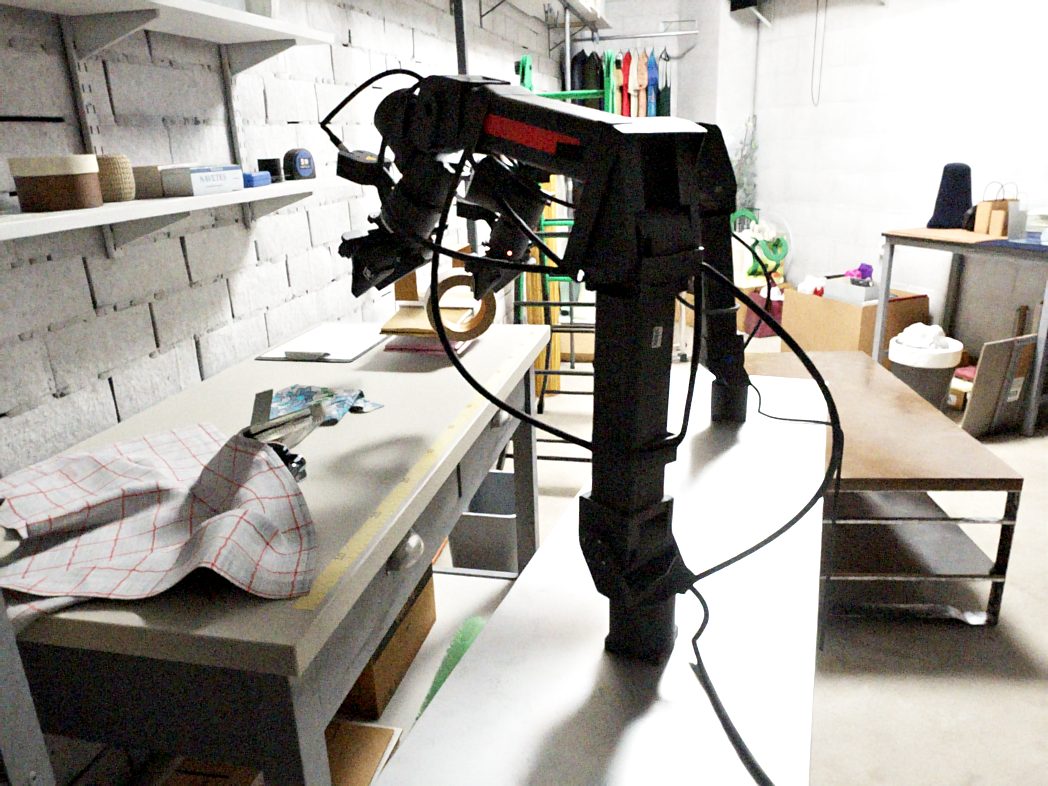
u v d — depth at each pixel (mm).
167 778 1462
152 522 930
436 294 653
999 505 2737
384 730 1456
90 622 752
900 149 4299
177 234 1504
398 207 798
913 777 1619
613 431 638
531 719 623
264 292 1812
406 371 1522
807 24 4786
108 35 1211
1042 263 3132
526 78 2891
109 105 1324
